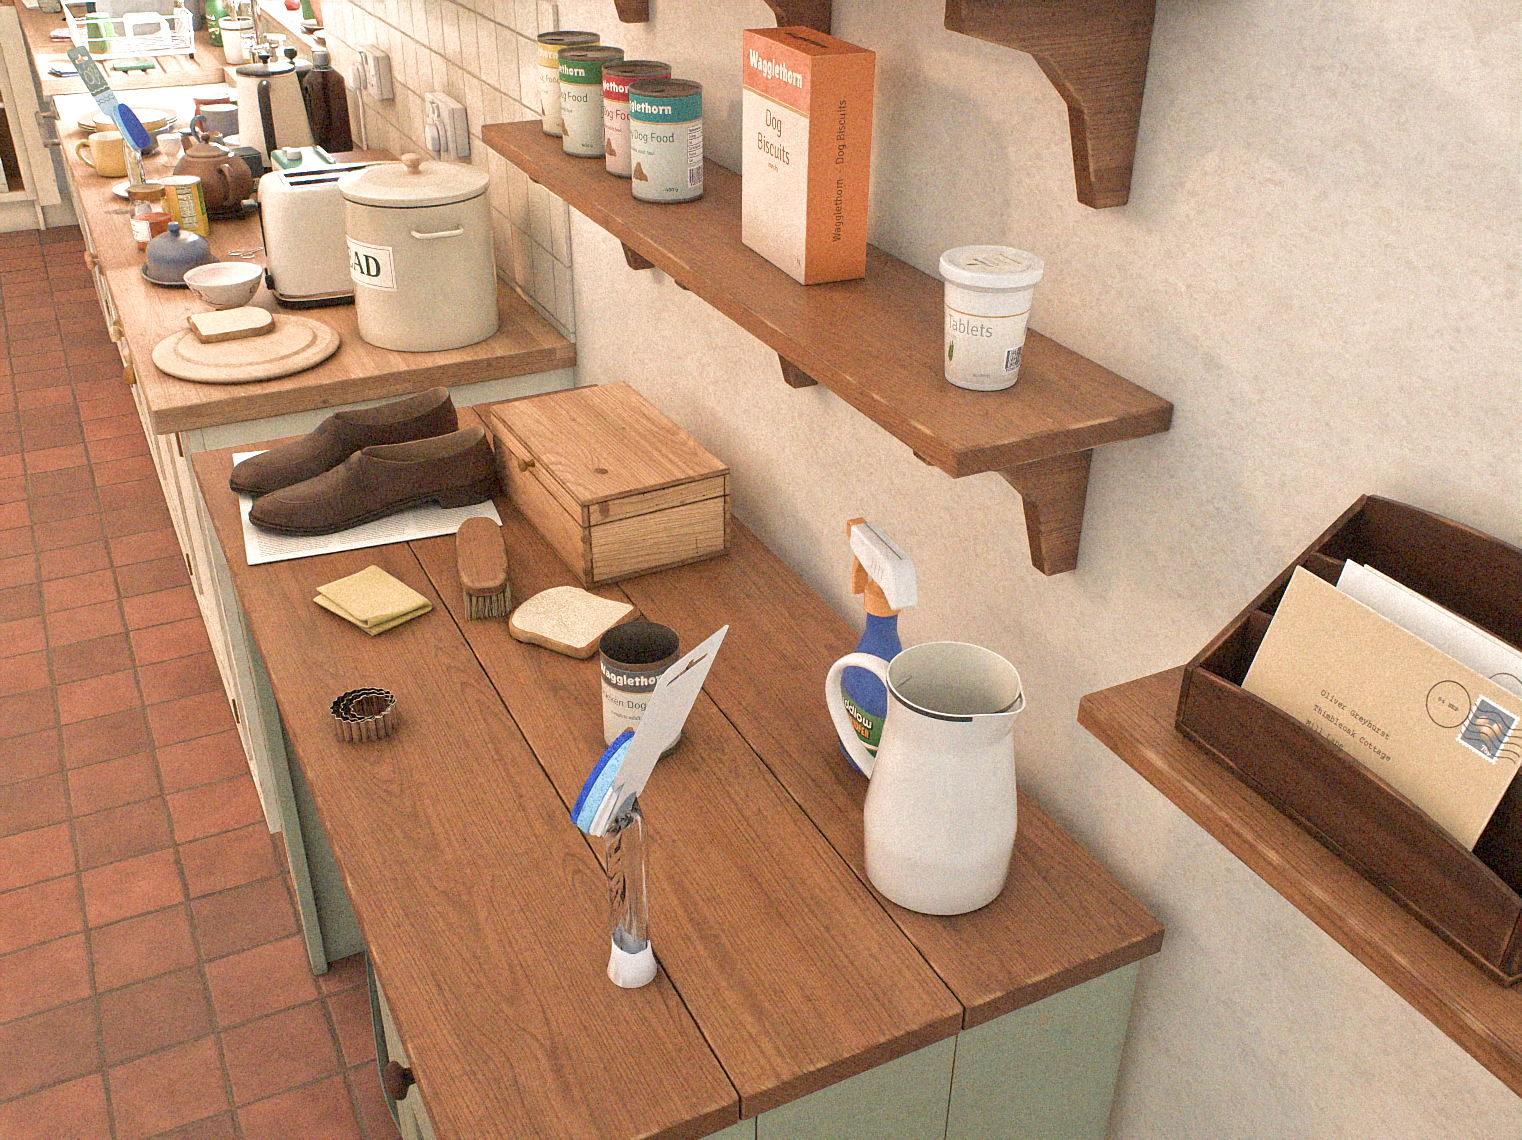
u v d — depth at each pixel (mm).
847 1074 1021
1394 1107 974
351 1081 2098
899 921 1126
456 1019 1034
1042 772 1280
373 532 1669
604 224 1443
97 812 2623
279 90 2930
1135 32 950
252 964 2298
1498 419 786
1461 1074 914
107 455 3950
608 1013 1040
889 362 1080
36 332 4777
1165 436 1034
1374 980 965
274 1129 2024
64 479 3817
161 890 2445
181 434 2182
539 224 2210
